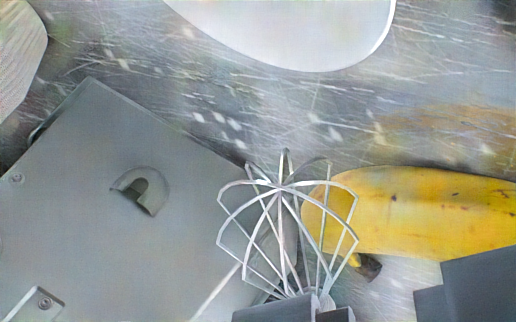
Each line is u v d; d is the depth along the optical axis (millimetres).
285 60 540
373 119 569
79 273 635
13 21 670
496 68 496
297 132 614
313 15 523
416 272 641
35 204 656
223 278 634
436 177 546
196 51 616
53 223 650
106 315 623
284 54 539
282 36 539
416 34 510
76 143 675
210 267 637
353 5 501
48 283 632
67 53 696
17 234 647
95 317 623
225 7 551
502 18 474
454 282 80
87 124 682
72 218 652
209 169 667
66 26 675
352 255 633
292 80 585
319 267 614
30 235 646
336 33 516
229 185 504
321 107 587
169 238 645
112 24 645
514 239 513
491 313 76
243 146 654
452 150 551
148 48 641
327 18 518
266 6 538
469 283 80
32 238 646
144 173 658
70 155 671
